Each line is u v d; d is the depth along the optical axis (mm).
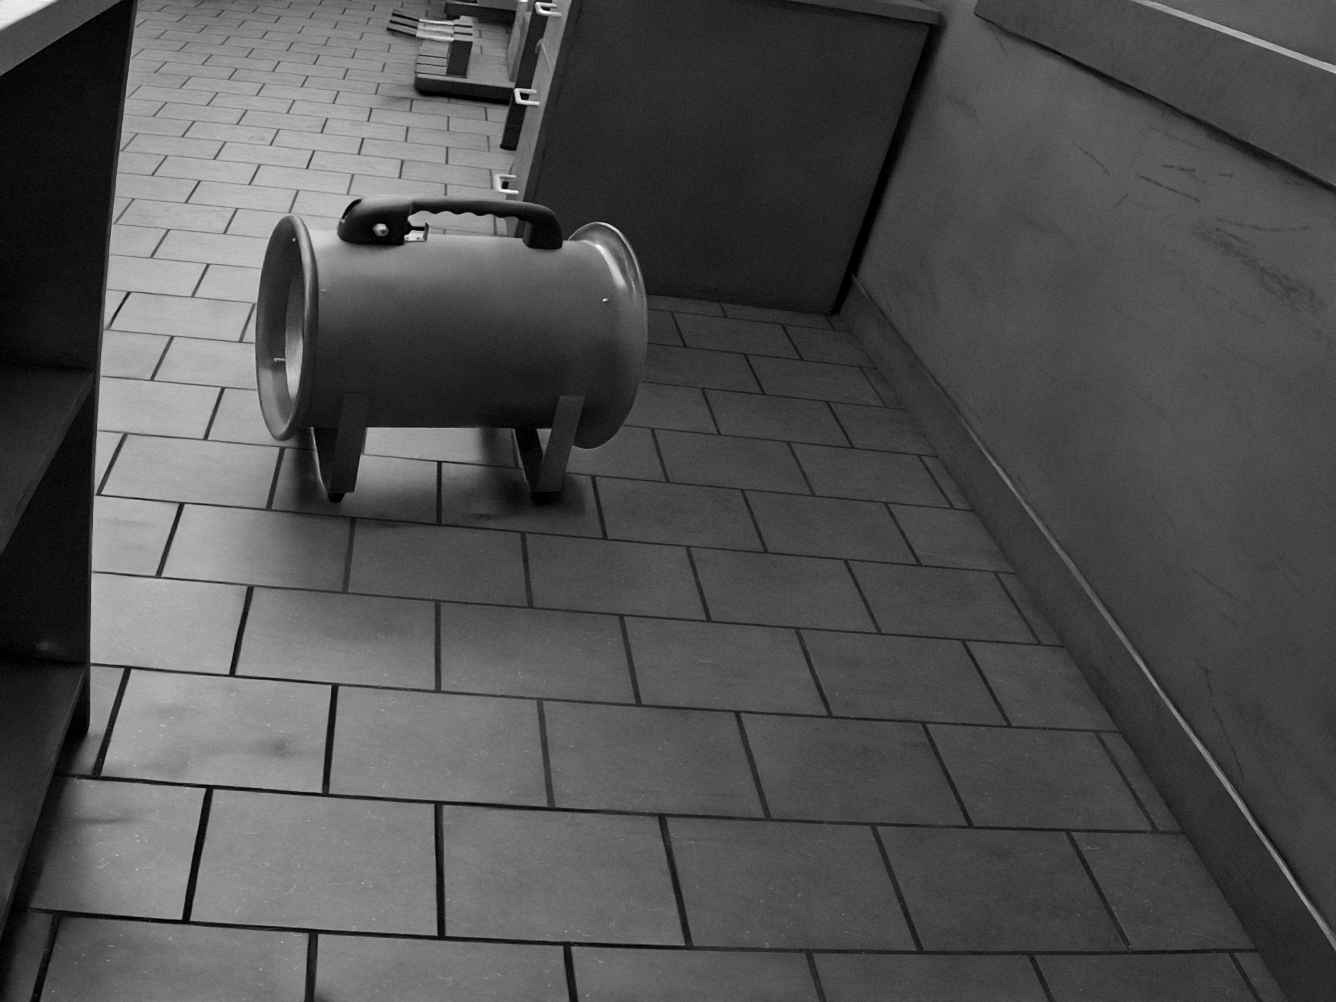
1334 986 1283
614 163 2788
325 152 3606
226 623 1657
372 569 1820
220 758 1438
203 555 1782
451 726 1554
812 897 1396
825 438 2436
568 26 2618
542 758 1530
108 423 2061
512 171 3154
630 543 1993
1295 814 1414
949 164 2589
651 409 2426
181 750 1438
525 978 1236
